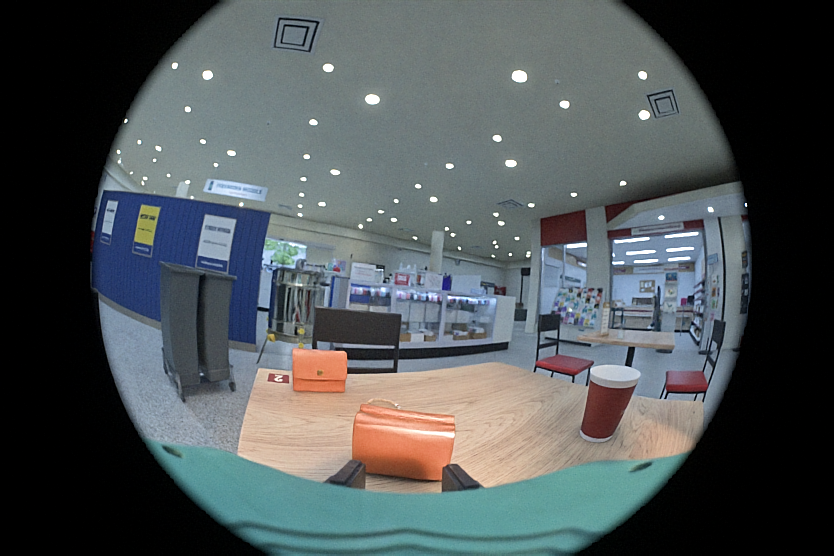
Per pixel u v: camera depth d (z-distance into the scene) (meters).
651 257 6.103
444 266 13.258
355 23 1.393
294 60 1.787
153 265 1.431
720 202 1.257
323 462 0.183
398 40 1.673
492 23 1.302
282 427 0.226
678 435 0.097
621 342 0.961
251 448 0.157
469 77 2.151
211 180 4.102
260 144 3.632
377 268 11.154
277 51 1.556
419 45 1.739
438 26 1.453
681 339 3.130
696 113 0.765
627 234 4.060
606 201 4.413
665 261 6.135
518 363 3.099
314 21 1.252
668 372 0.808
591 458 0.170
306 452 0.192
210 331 1.066
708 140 0.915
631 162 2.712
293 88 2.298
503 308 3.955
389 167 4.724
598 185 3.862
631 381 0.197
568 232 5.620
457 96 2.522
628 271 8.246
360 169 4.878
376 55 1.893
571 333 4.539
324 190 6.188
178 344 0.799
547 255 6.874
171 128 2.113
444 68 2.061
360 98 2.661
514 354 3.657
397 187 5.738
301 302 1.782
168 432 0.370
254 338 2.114
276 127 3.164
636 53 0.801
